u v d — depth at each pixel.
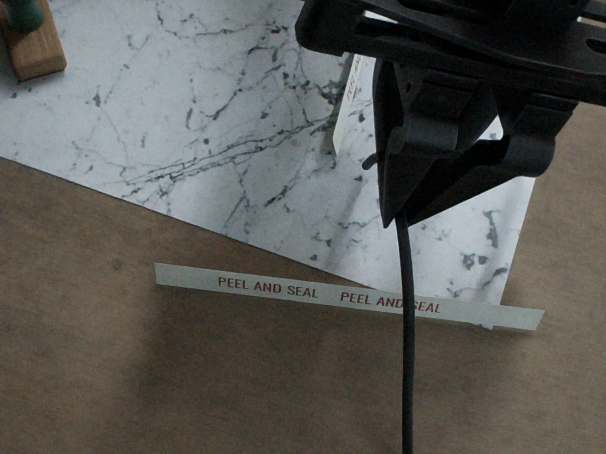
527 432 0.425
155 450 0.413
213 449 0.414
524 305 0.450
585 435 0.426
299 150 0.477
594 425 0.428
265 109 0.486
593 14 0.331
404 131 0.327
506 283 0.455
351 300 0.439
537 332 0.445
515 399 0.431
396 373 0.433
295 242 0.456
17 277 0.442
